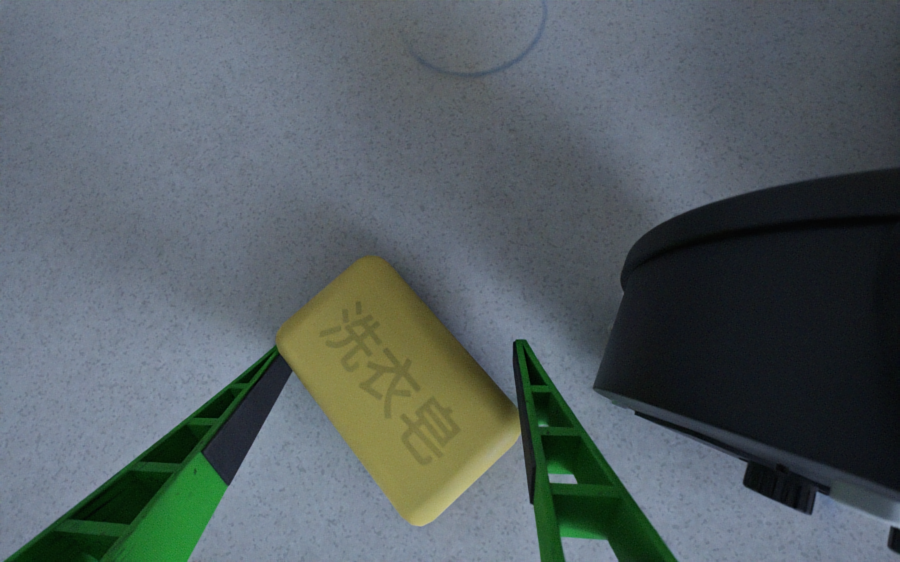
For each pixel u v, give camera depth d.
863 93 0.158
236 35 0.193
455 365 0.120
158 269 0.169
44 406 0.159
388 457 0.115
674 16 0.174
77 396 0.159
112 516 0.093
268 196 0.172
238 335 0.159
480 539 0.135
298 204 0.169
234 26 0.195
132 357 0.161
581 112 0.167
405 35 0.184
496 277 0.154
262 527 0.142
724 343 0.058
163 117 0.186
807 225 0.055
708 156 0.158
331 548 0.138
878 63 0.160
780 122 0.158
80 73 0.197
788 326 0.052
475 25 0.182
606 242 0.154
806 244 0.054
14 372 0.164
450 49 0.180
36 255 0.176
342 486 0.142
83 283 0.170
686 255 0.073
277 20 0.193
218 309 0.162
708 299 0.064
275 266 0.164
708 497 0.131
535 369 0.115
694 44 0.170
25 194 0.183
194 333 0.161
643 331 0.076
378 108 0.177
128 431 0.154
